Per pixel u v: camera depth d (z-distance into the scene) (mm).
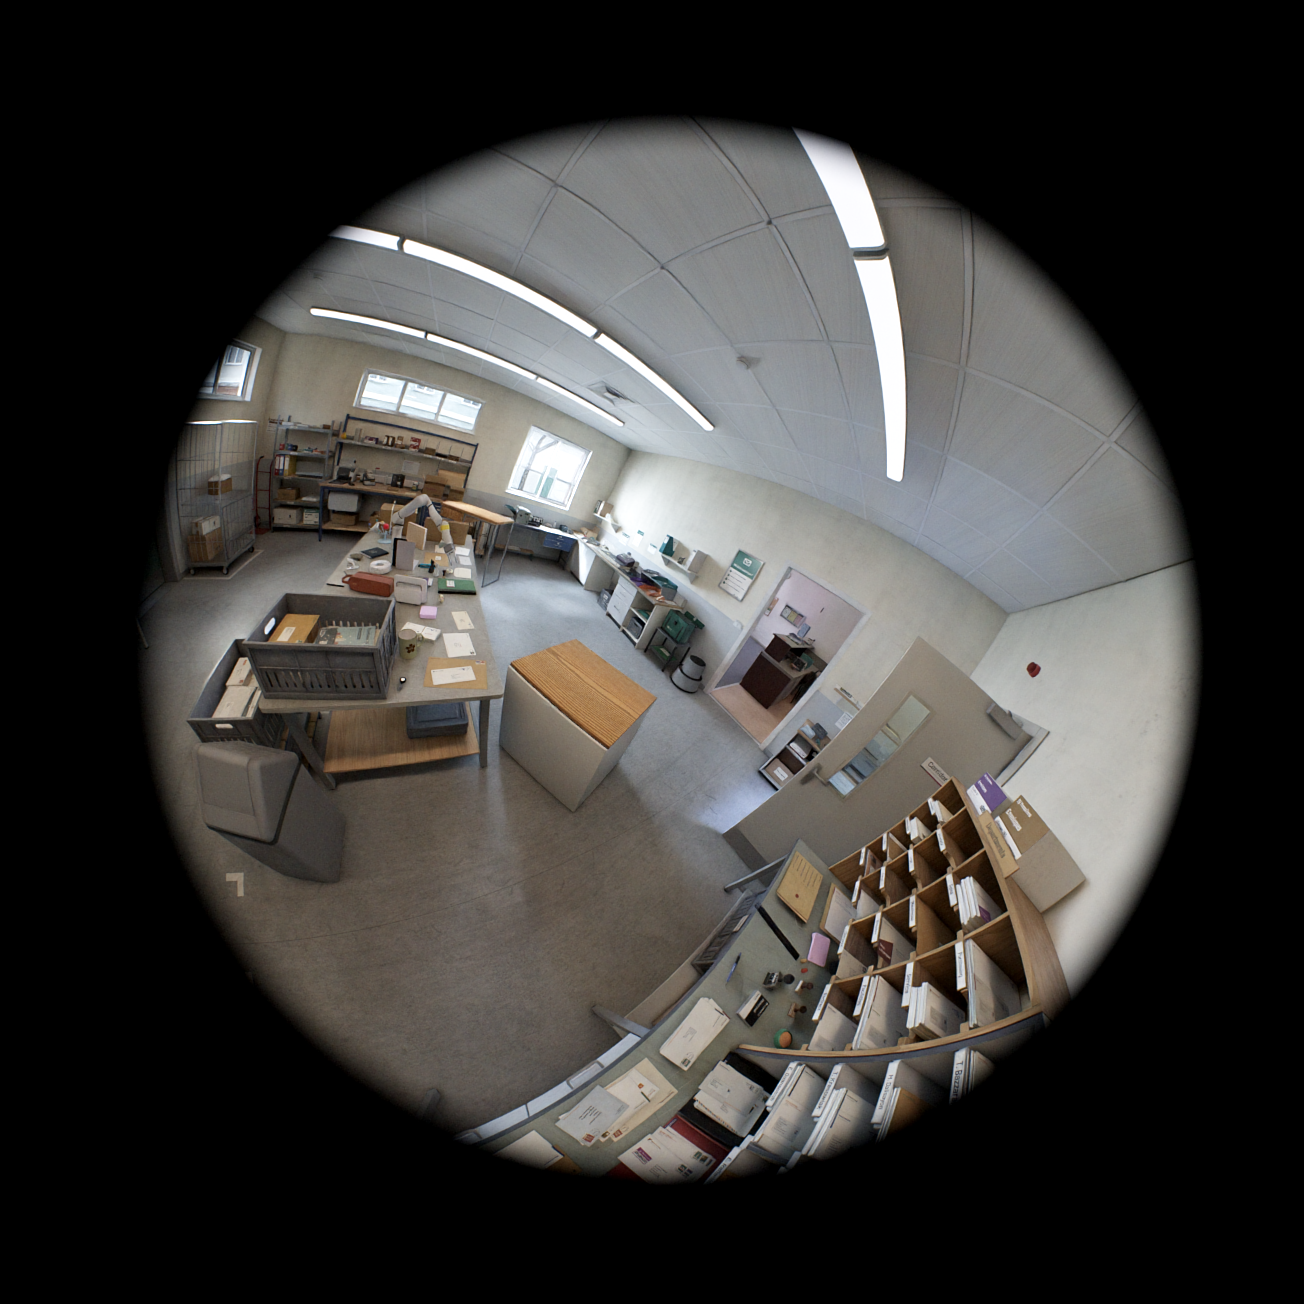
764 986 481
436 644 1160
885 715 1186
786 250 267
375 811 809
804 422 1422
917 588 2026
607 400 2558
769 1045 271
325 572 1619
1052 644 653
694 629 3972
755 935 672
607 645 3665
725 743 3027
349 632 688
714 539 3708
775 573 3120
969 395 391
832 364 759
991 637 1499
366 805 792
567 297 782
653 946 980
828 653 5636
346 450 1704
